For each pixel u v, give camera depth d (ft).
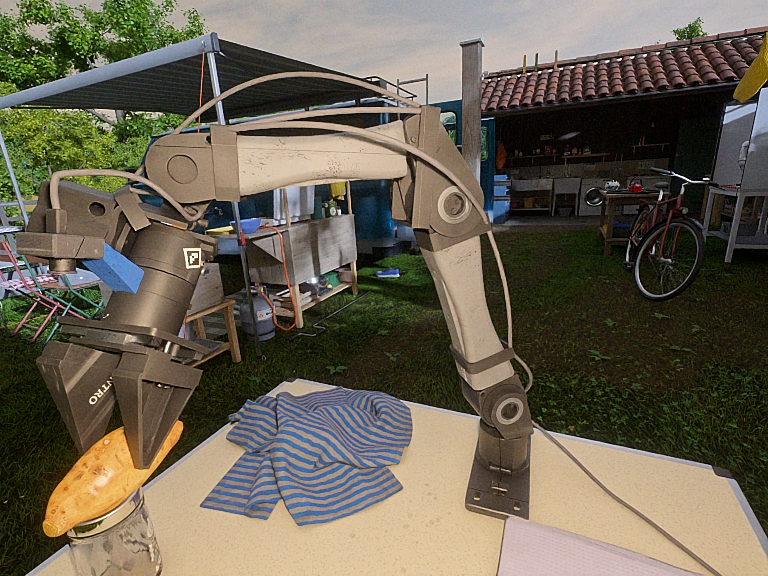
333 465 1.740
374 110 1.083
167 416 1.097
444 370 7.163
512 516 1.450
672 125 27.061
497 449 1.627
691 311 9.464
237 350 8.061
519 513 1.457
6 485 4.951
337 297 12.181
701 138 25.348
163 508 1.622
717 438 5.084
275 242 9.017
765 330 8.187
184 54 6.694
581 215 29.353
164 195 1.053
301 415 2.064
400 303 11.348
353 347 8.520
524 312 10.044
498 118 28.244
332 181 1.201
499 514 1.469
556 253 16.930
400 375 7.188
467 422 2.072
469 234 1.308
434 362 7.616
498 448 1.623
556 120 29.970
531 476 1.680
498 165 28.208
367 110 1.078
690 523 1.418
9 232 17.022
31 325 11.282
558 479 1.655
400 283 13.523
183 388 1.119
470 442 1.915
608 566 1.215
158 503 1.650
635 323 8.895
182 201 1.088
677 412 5.512
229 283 14.858
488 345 1.457
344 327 9.665
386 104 12.871
